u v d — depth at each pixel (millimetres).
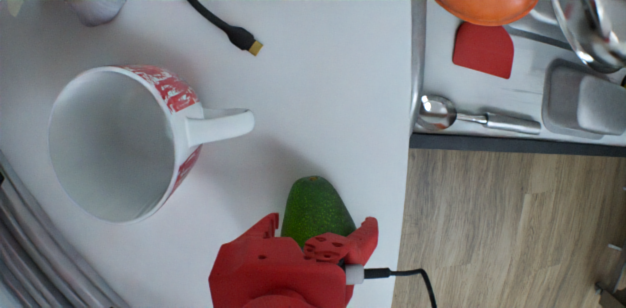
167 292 290
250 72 251
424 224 1280
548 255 1372
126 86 234
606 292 1305
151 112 248
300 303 148
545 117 418
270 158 266
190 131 183
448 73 403
